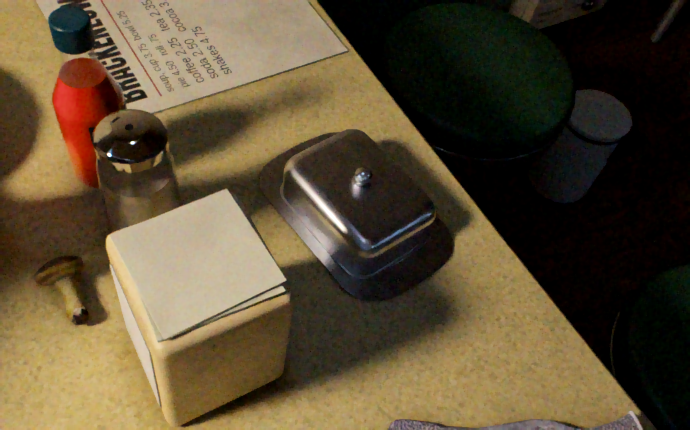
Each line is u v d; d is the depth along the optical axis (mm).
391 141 724
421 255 642
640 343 912
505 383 582
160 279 439
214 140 693
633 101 2208
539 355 602
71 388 533
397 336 594
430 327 603
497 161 1136
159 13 787
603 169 2019
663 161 2069
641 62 2325
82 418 521
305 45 789
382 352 583
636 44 2377
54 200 628
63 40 513
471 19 1248
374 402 557
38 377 534
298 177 627
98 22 765
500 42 1220
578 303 1740
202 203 477
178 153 678
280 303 449
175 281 440
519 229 1851
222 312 433
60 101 558
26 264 588
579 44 2340
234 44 774
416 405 560
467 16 1254
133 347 557
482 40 1217
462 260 648
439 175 706
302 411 545
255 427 533
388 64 1164
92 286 584
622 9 2310
